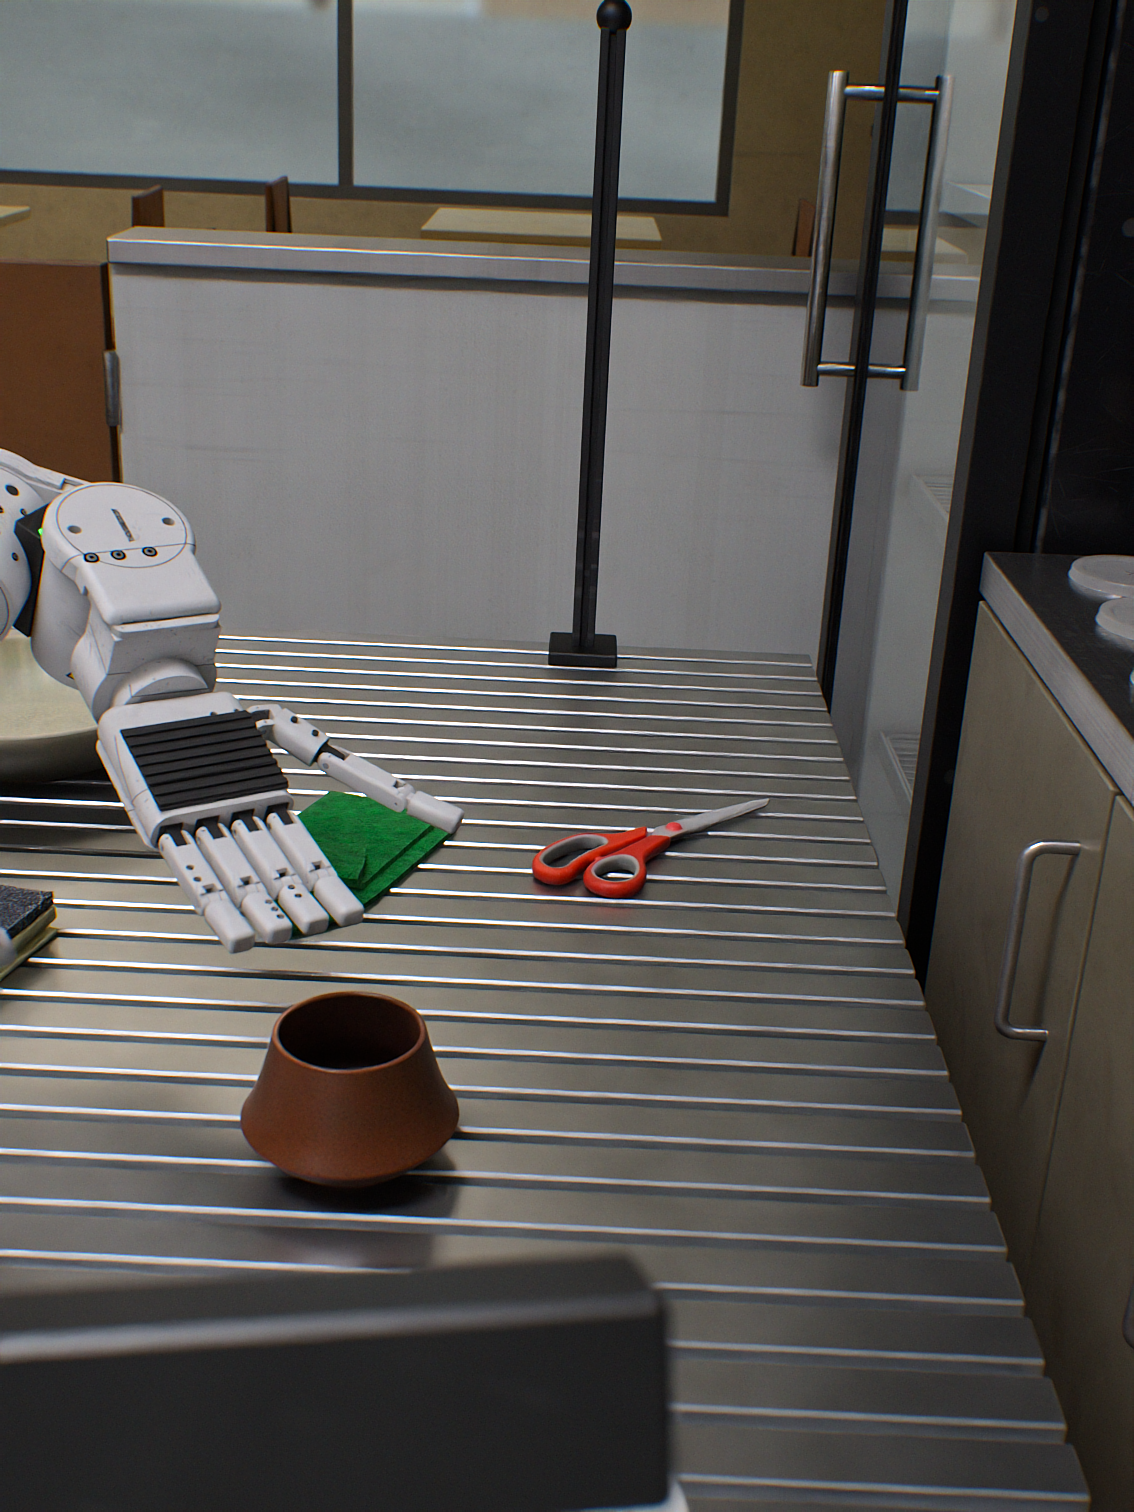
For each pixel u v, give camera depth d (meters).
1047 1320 1.137
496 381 2.122
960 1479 0.665
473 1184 0.832
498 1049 0.933
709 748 1.347
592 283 1.404
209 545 2.207
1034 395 1.381
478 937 1.048
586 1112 0.882
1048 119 1.302
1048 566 1.367
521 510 2.184
